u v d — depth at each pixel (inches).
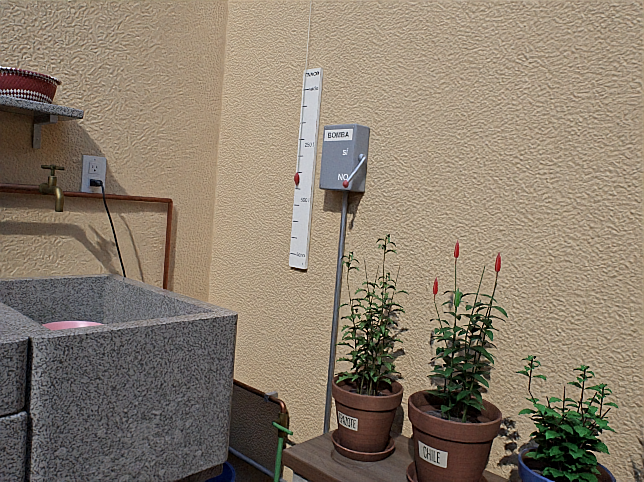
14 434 35.15
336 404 48.69
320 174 58.66
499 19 47.54
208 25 72.51
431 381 51.75
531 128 45.48
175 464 44.75
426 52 52.62
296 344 64.45
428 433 40.86
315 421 62.15
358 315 48.63
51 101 55.19
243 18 72.18
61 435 37.44
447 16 51.09
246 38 71.69
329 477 44.38
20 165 57.12
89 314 62.29
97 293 62.75
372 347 48.14
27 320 40.11
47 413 36.60
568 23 43.53
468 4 49.61
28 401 36.32
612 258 41.10
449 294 50.56
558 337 43.75
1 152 55.68
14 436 35.16
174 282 72.51
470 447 40.28
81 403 38.28
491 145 47.90
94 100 62.21
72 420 37.92
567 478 36.65
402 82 54.50
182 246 72.89
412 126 53.61
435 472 41.39
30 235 58.53
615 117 41.09
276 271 67.04
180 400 44.49
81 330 38.54
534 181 45.24
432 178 51.97
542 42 44.94
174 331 43.41
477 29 48.97
